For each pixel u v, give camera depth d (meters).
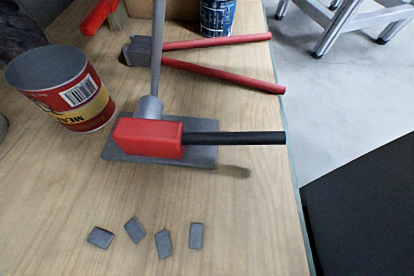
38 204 0.241
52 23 0.472
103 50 0.421
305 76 0.689
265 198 0.252
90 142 0.292
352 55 0.765
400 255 0.219
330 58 0.752
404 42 0.814
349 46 0.799
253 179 0.266
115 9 0.424
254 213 0.241
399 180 0.223
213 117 0.325
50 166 0.269
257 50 0.437
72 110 0.255
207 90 0.361
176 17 0.493
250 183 0.263
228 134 0.224
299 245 0.223
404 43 0.810
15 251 0.215
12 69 0.233
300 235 0.229
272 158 0.285
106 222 0.231
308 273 0.209
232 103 0.344
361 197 0.270
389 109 0.609
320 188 0.363
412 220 0.209
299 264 0.213
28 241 0.220
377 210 0.246
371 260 0.252
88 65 0.251
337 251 0.310
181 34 0.465
